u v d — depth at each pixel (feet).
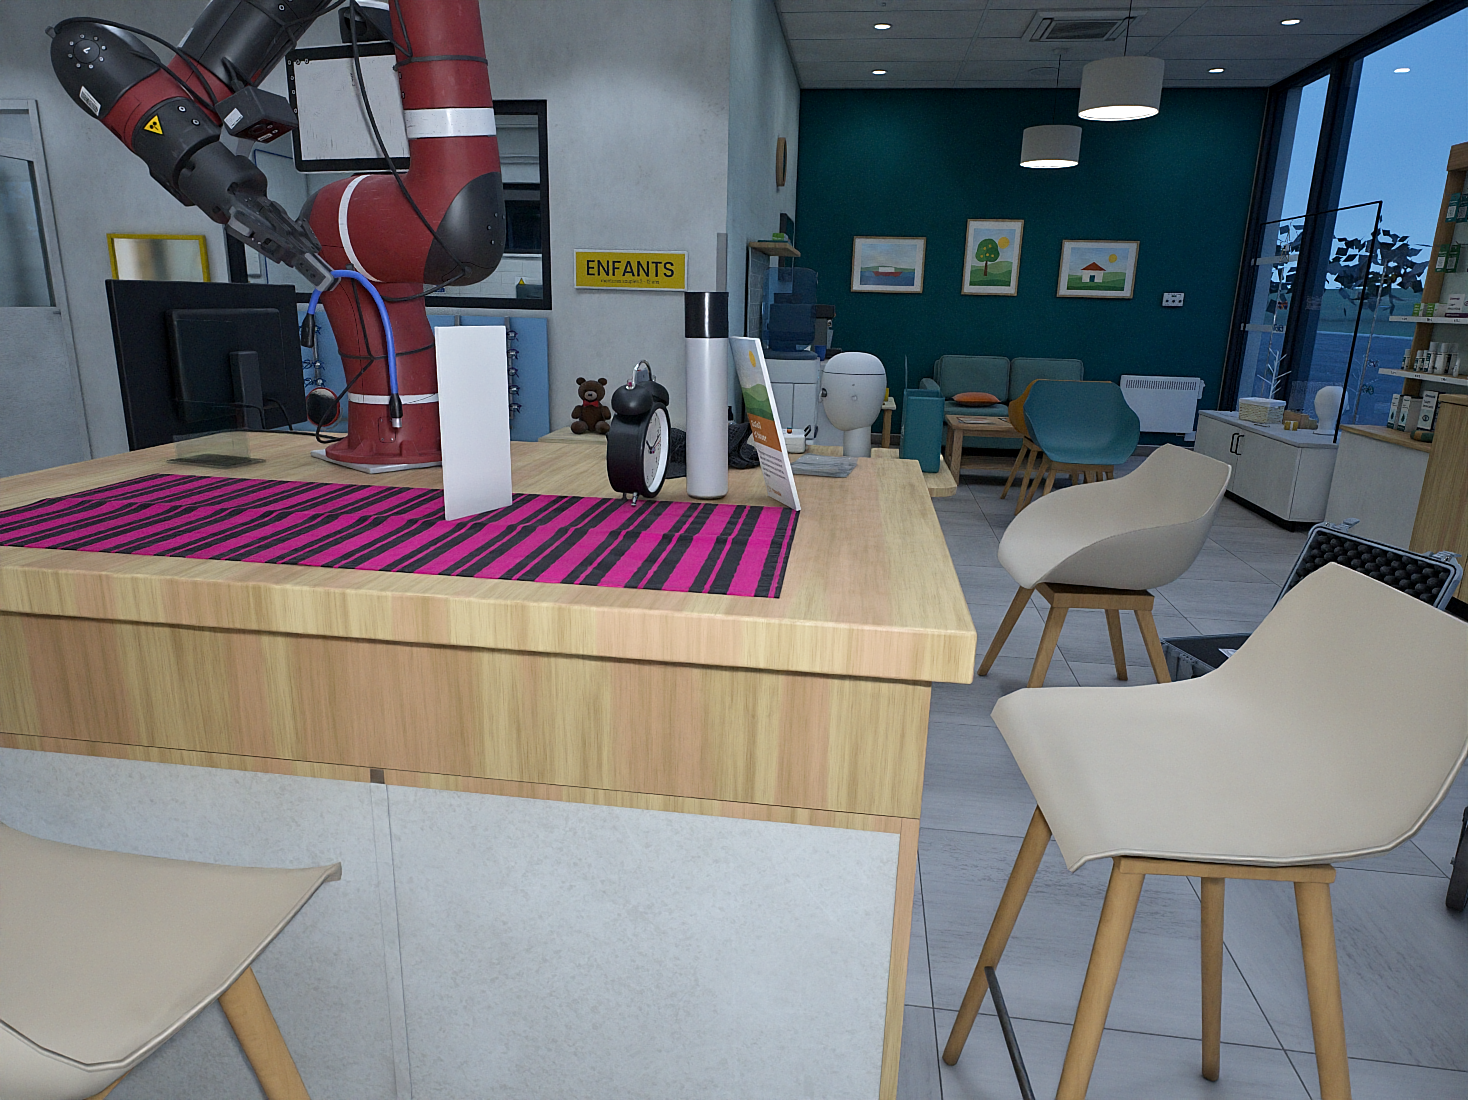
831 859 3.040
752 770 2.990
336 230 3.845
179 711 3.233
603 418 13.628
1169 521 9.228
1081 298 25.011
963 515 18.060
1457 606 12.799
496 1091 3.481
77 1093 2.034
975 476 22.159
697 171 13.071
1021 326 25.399
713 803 3.039
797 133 24.600
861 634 2.409
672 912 3.175
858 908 3.073
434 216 3.692
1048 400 17.229
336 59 4.098
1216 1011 4.765
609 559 2.920
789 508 3.694
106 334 14.925
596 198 13.351
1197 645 9.985
